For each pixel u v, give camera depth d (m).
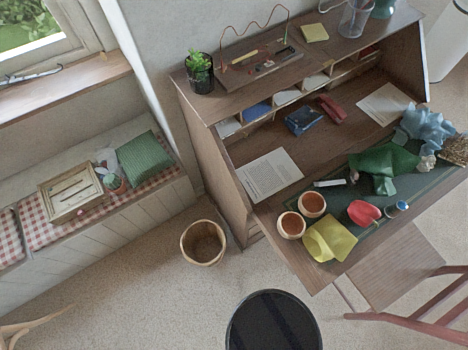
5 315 1.434
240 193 0.842
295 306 1.134
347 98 1.111
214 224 1.381
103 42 1.064
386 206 0.891
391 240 1.152
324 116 1.070
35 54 0.995
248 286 1.487
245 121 0.975
